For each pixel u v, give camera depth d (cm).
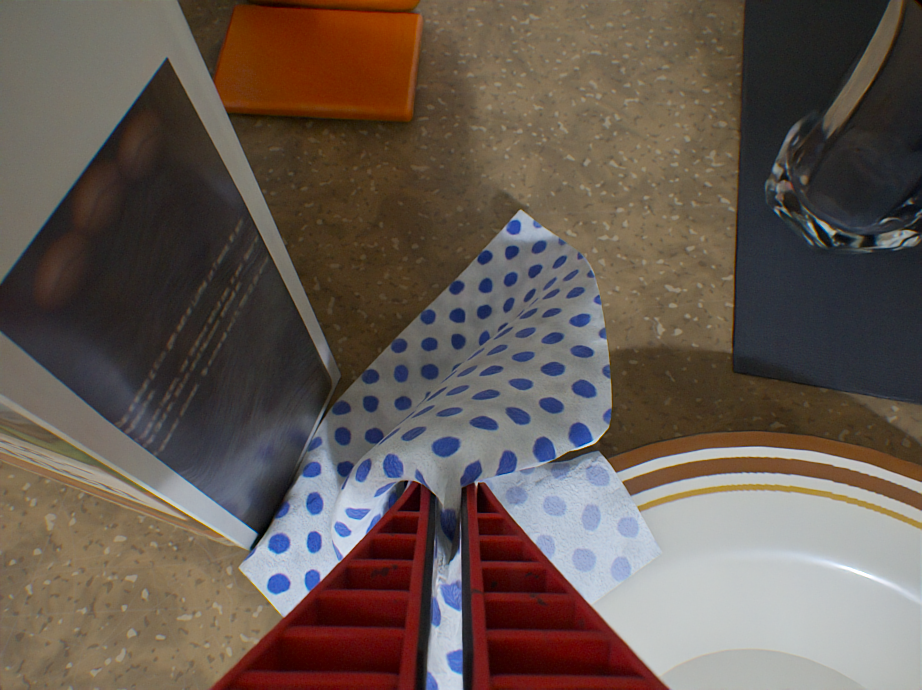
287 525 22.0
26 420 11.7
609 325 26.8
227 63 31.1
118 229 11.5
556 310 21.0
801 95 31.7
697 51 33.1
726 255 28.2
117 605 22.4
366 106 30.1
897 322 26.8
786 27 33.6
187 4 34.3
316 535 22.3
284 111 30.4
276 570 21.5
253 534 21.9
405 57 31.4
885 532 20.2
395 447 15.3
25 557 23.0
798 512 20.5
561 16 34.1
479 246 28.3
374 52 31.5
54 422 11.4
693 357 26.2
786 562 20.3
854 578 20.1
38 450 15.0
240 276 15.8
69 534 23.4
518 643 9.5
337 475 23.3
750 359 26.1
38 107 9.3
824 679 20.9
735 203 29.3
